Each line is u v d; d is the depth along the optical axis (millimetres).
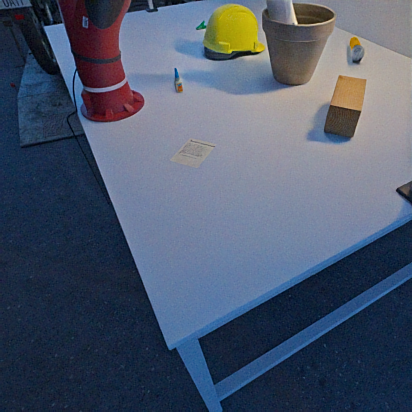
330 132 903
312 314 1358
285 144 878
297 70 1062
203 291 571
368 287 1442
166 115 996
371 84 1119
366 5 1358
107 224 1731
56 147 2237
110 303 1409
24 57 3383
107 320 1355
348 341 1277
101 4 778
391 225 679
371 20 1364
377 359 1228
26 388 1180
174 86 1133
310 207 711
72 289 1461
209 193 748
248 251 631
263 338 1291
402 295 1412
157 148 875
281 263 610
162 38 1472
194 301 558
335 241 644
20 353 1267
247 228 672
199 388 781
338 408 1118
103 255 1589
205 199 734
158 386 1176
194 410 1122
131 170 811
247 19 1226
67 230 1706
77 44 843
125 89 980
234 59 1291
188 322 532
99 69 886
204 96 1078
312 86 1116
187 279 589
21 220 1762
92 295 1438
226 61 1278
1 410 1132
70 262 1564
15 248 1629
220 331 1314
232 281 585
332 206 712
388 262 1532
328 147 865
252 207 714
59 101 2456
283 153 850
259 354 1248
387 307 1374
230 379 988
